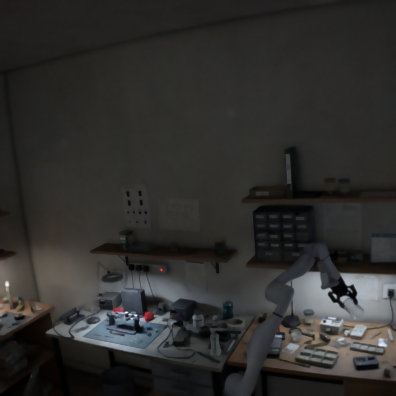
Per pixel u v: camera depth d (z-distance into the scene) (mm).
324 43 2077
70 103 2854
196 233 2612
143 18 2065
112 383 2883
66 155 2955
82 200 2966
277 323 1631
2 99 3074
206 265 2624
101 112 2754
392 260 2007
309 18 2084
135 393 2971
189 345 2241
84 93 2786
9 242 3127
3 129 3088
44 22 1905
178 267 2717
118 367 2894
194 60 2403
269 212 2192
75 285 3163
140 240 2809
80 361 3322
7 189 3122
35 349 2823
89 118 2806
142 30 2328
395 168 2040
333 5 2019
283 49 2174
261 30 2204
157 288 2824
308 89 2158
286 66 2185
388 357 1854
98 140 2806
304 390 2489
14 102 3094
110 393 2689
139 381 3056
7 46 2281
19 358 2651
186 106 2480
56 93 2894
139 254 2605
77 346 3299
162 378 2181
